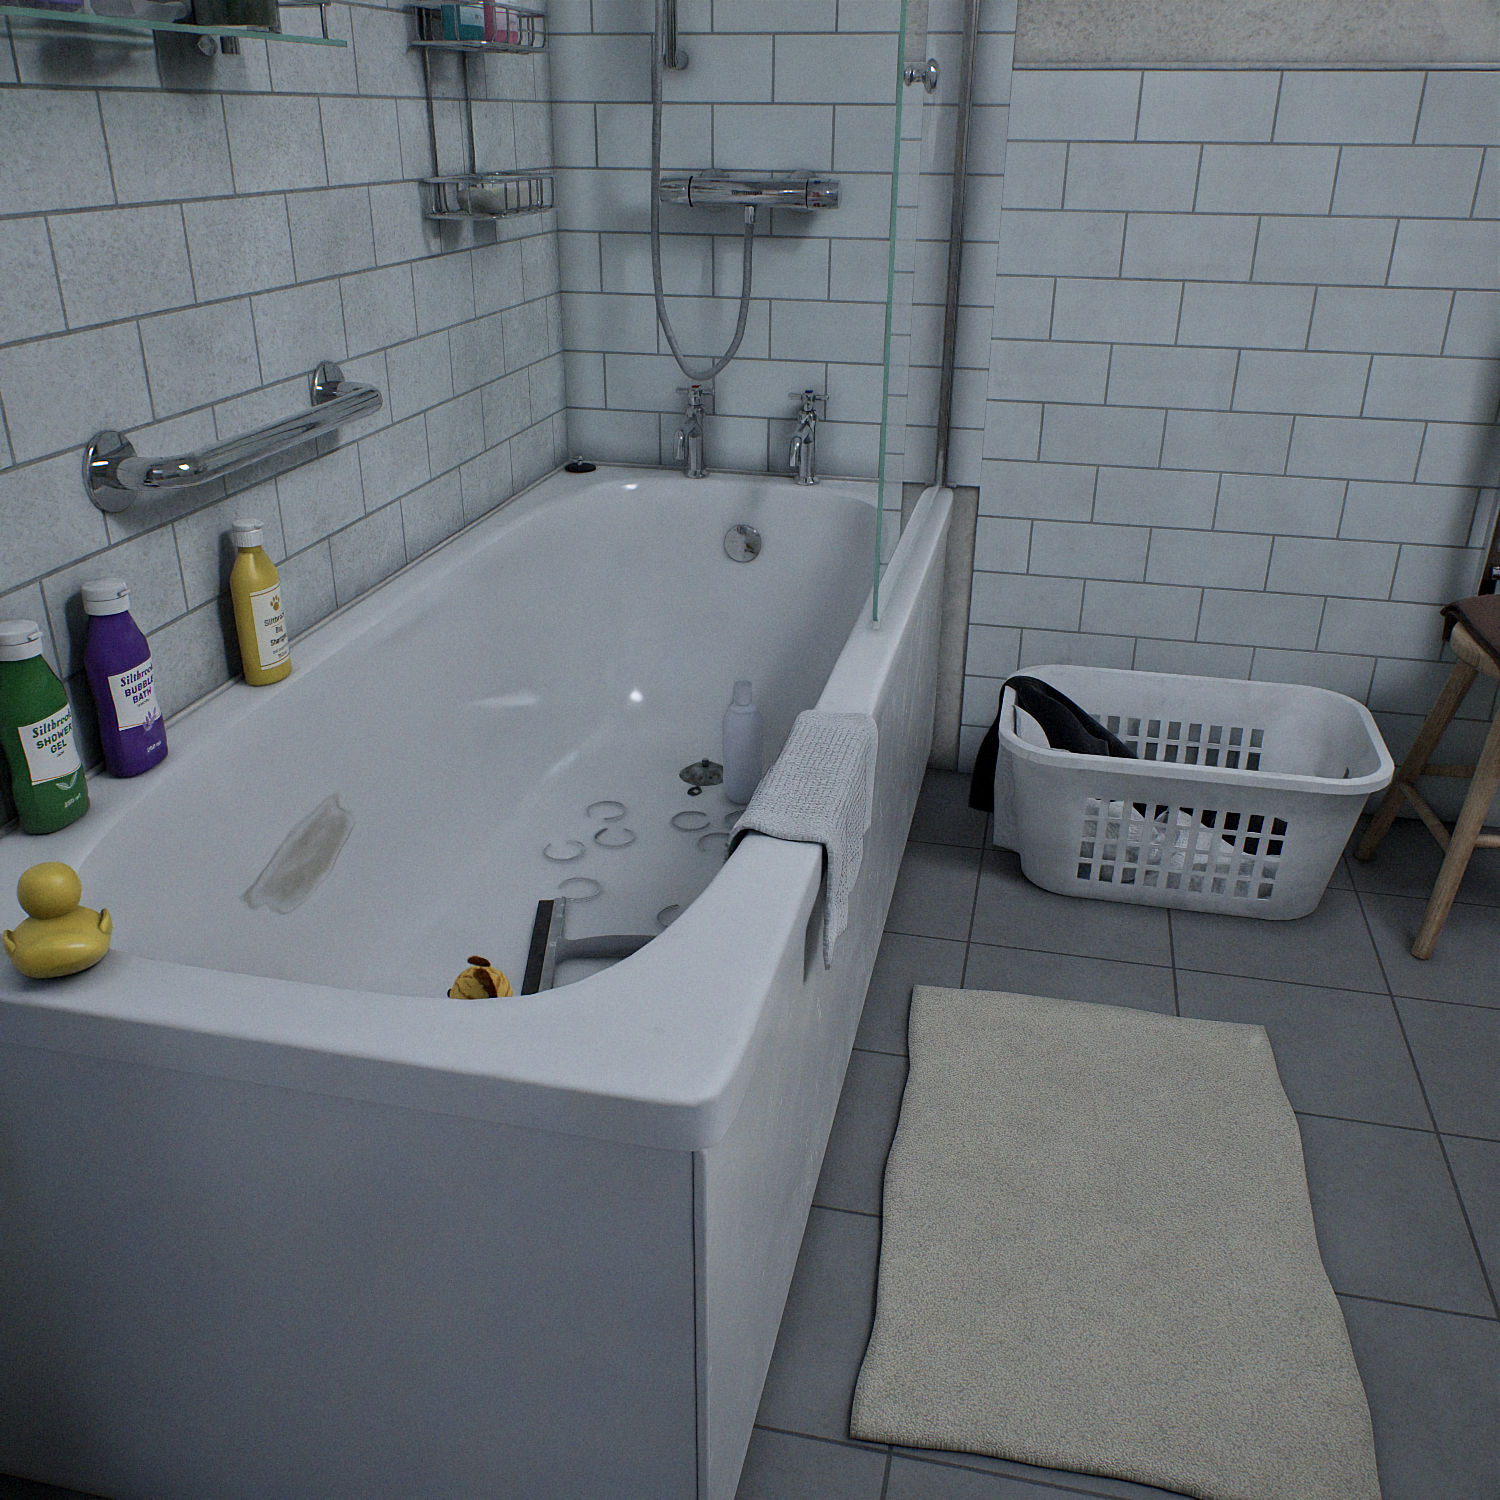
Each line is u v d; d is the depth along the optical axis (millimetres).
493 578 2076
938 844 2359
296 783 1572
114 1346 1140
